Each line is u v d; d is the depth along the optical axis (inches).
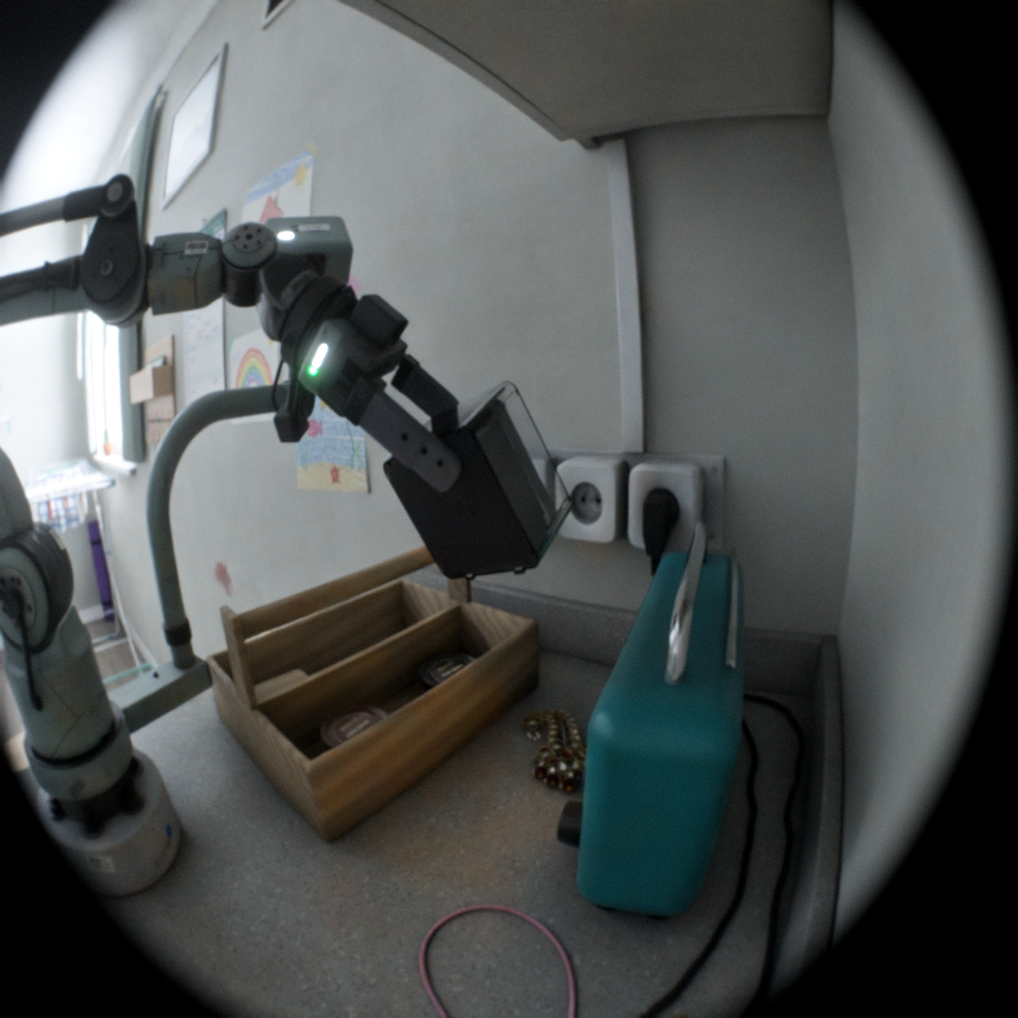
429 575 28.62
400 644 20.76
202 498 50.10
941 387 5.62
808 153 14.76
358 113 29.03
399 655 20.72
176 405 52.91
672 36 11.19
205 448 47.91
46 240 83.62
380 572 19.57
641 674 10.02
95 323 95.74
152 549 14.49
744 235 17.26
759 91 13.06
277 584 41.24
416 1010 7.23
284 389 19.30
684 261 19.02
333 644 22.95
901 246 7.30
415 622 26.15
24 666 7.78
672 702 8.86
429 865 12.04
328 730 16.13
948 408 5.29
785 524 17.77
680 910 8.46
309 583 37.87
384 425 10.37
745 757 14.60
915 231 6.08
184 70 50.61
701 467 19.57
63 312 8.59
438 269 26.60
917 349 7.03
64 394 95.76
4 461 8.38
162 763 14.50
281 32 34.28
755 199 16.67
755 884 9.25
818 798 9.46
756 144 16.09
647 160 19.15
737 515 19.04
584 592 23.80
